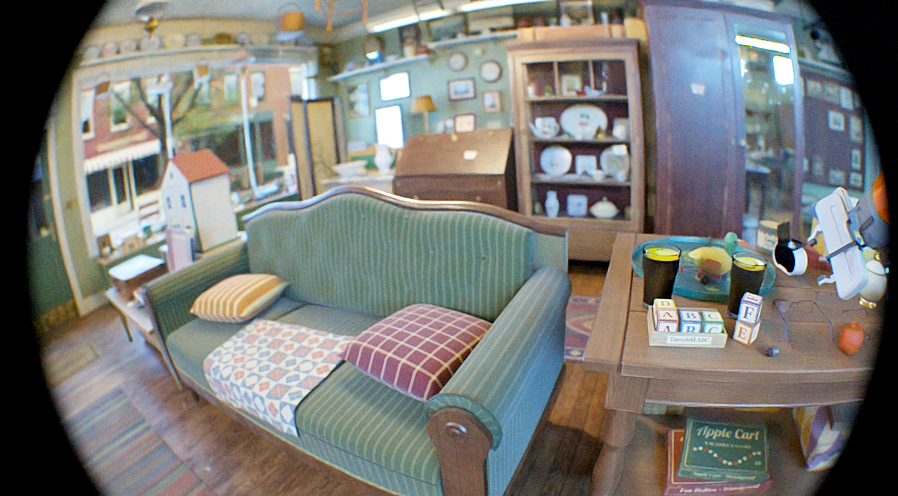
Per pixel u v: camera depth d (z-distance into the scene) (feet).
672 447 3.075
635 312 2.479
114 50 8.261
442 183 9.836
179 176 6.392
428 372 3.179
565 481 3.836
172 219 7.059
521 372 2.672
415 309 4.164
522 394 2.637
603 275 9.373
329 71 19.781
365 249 5.015
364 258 5.043
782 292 2.347
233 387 3.747
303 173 11.826
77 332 7.424
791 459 2.414
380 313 5.104
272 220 5.779
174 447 4.171
